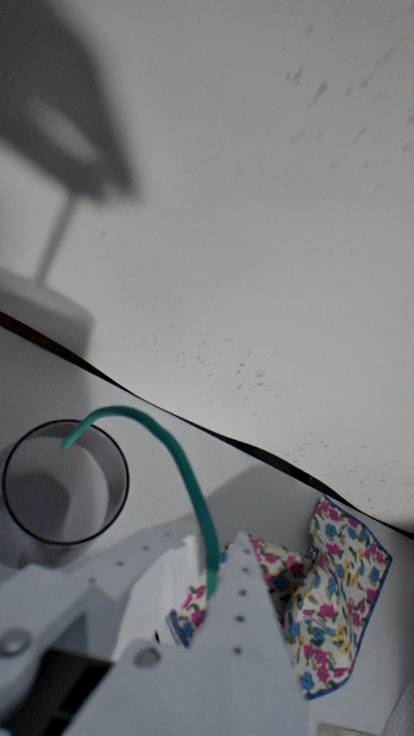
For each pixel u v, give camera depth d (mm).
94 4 184
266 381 341
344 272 241
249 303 278
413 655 438
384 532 475
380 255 228
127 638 119
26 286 343
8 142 245
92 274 310
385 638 431
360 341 282
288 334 292
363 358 295
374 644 424
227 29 177
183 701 80
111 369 391
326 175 204
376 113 179
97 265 301
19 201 277
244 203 229
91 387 391
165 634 348
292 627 359
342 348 291
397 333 270
